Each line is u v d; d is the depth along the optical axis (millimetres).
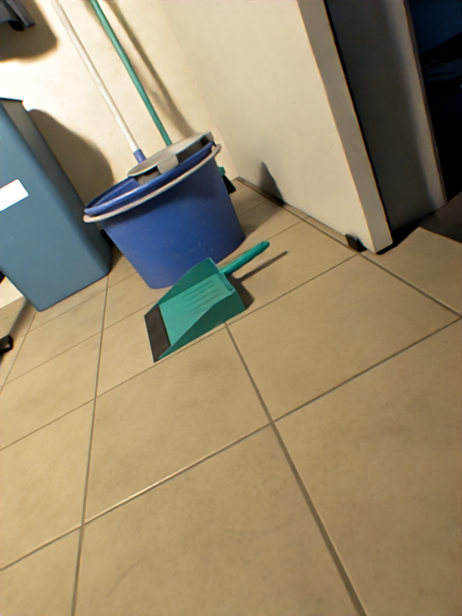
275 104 884
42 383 1010
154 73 1571
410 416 491
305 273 872
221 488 528
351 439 502
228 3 837
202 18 1061
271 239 1094
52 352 1140
